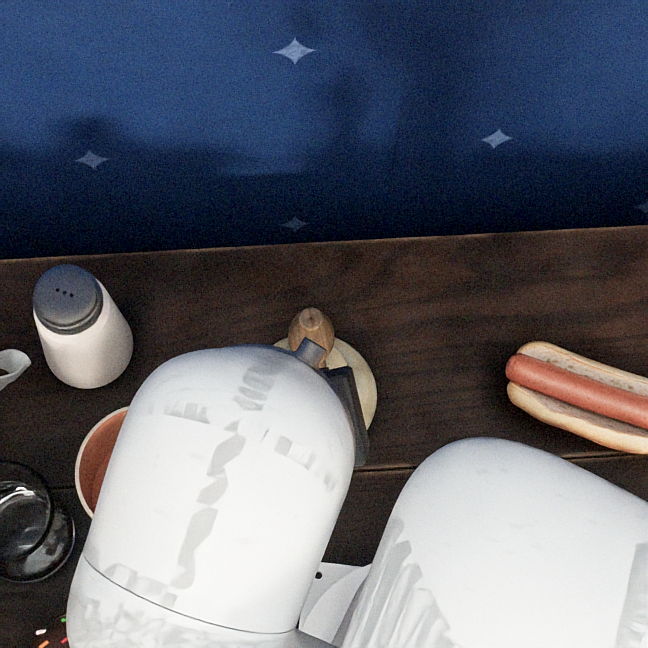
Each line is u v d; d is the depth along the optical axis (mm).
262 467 443
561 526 426
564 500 432
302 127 929
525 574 421
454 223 1104
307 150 963
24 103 872
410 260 965
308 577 469
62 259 961
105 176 981
